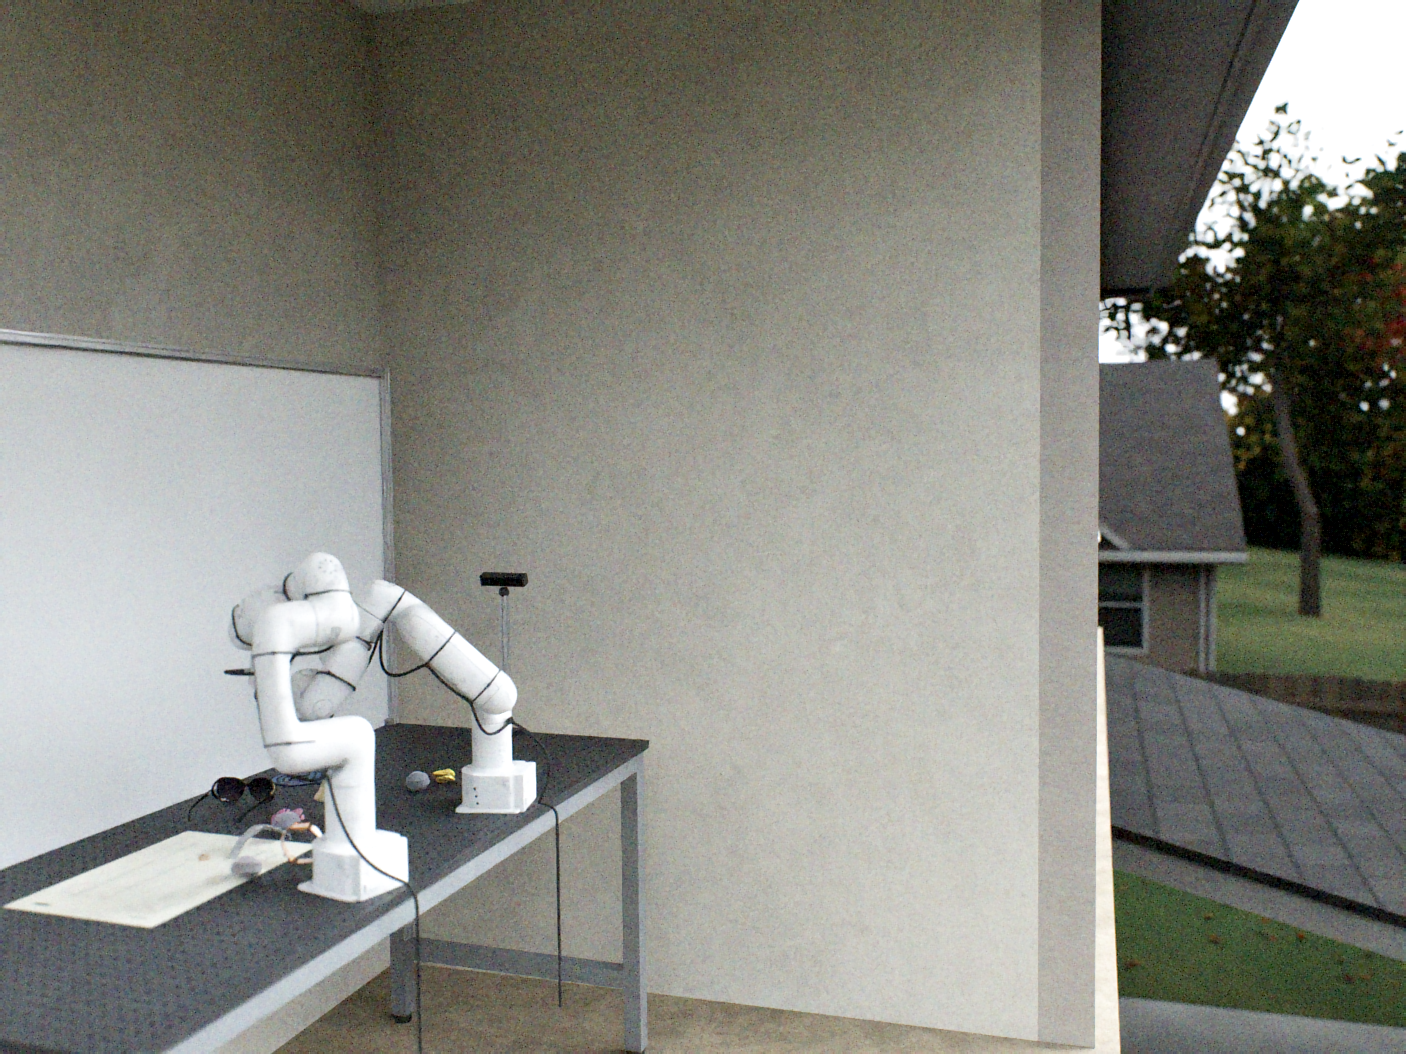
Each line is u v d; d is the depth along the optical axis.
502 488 3.575
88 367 2.384
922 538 3.230
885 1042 3.220
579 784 2.742
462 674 2.412
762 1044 3.217
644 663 3.477
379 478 3.312
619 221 3.425
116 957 1.812
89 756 2.393
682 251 3.377
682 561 3.427
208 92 2.951
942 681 3.236
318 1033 3.306
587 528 3.505
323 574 2.113
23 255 2.444
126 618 2.479
